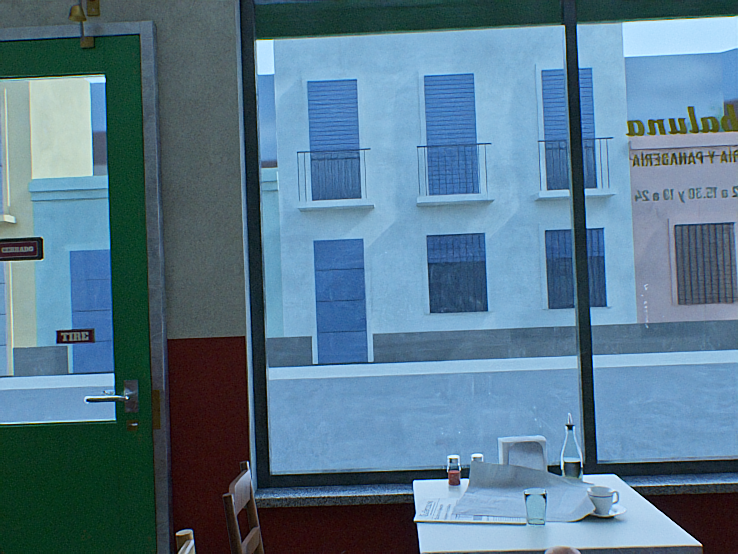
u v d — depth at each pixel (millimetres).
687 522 2181
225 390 2228
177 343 2236
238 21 2303
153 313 2194
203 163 2247
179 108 2253
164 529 2178
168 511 2180
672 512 2182
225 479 2222
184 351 2235
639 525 1645
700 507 2181
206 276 2238
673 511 2182
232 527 1634
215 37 2255
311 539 2210
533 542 1562
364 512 2208
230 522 1634
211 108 2250
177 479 2226
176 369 2234
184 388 2232
